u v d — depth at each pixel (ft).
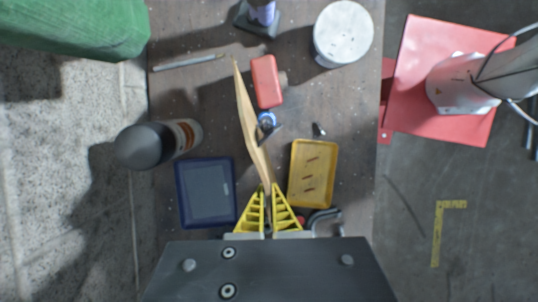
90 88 1.144
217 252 0.409
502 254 5.158
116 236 1.339
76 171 1.060
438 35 2.287
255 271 0.375
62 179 0.987
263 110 1.681
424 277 5.164
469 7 4.501
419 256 5.098
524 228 5.100
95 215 1.188
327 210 1.737
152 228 1.762
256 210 0.604
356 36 1.391
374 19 1.631
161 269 0.379
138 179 1.570
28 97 0.847
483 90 1.789
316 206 1.731
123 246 1.405
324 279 0.363
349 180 1.765
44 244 0.908
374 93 1.693
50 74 0.933
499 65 1.653
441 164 4.863
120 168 1.379
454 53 2.282
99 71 1.206
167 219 1.756
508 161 4.903
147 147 1.011
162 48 1.608
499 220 5.058
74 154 1.049
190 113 1.667
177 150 1.212
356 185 1.772
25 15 0.386
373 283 0.357
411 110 2.368
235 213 1.757
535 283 5.272
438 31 2.283
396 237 5.027
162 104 1.653
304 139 1.716
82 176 1.095
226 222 1.751
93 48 0.592
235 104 1.670
